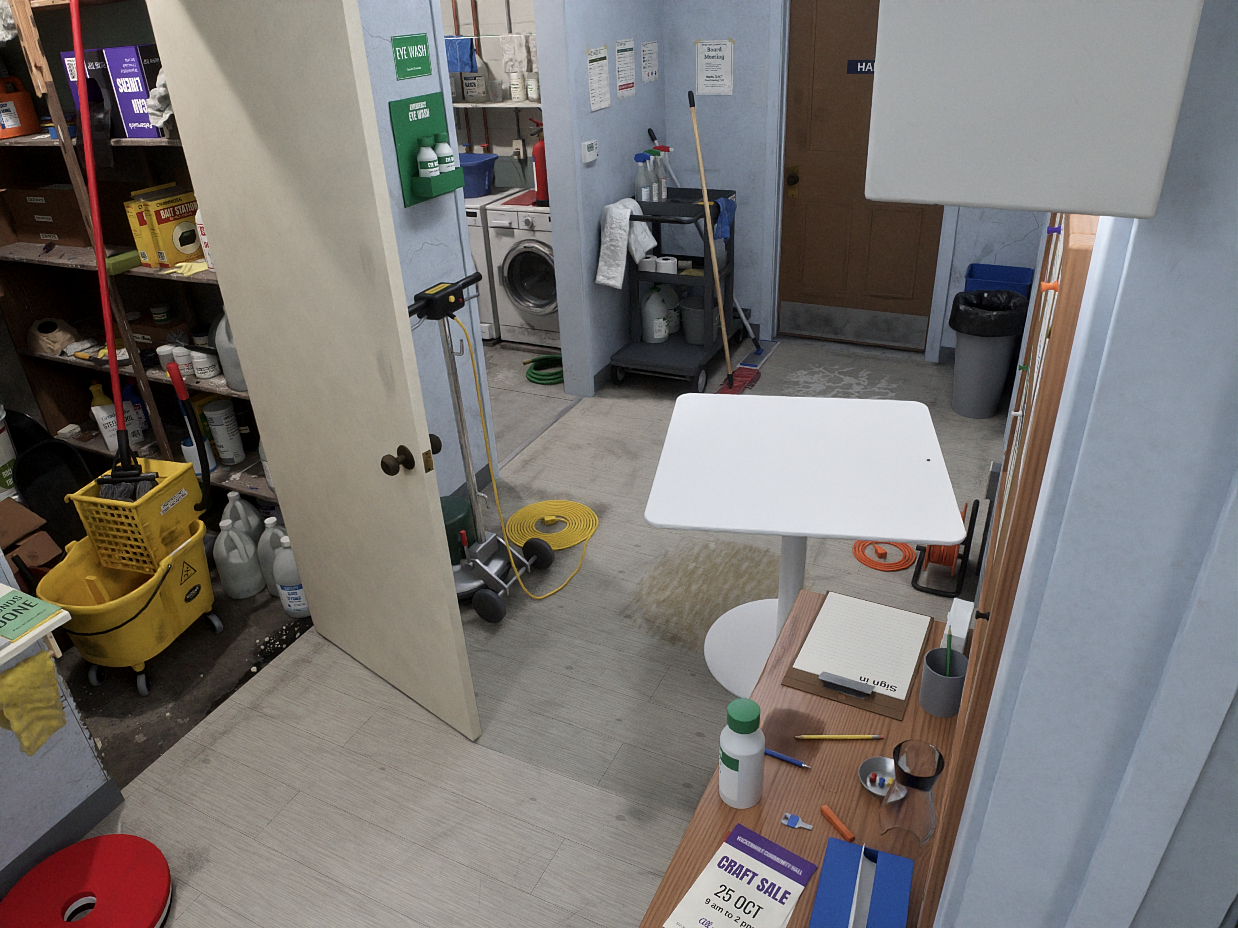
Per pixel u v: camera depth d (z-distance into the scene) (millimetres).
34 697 1722
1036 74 300
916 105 322
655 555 3323
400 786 2395
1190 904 492
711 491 2289
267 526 3103
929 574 3129
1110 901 504
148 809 2352
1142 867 482
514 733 2553
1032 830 520
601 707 2630
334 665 2852
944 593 3002
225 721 2643
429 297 2595
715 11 4492
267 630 3029
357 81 1636
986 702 658
